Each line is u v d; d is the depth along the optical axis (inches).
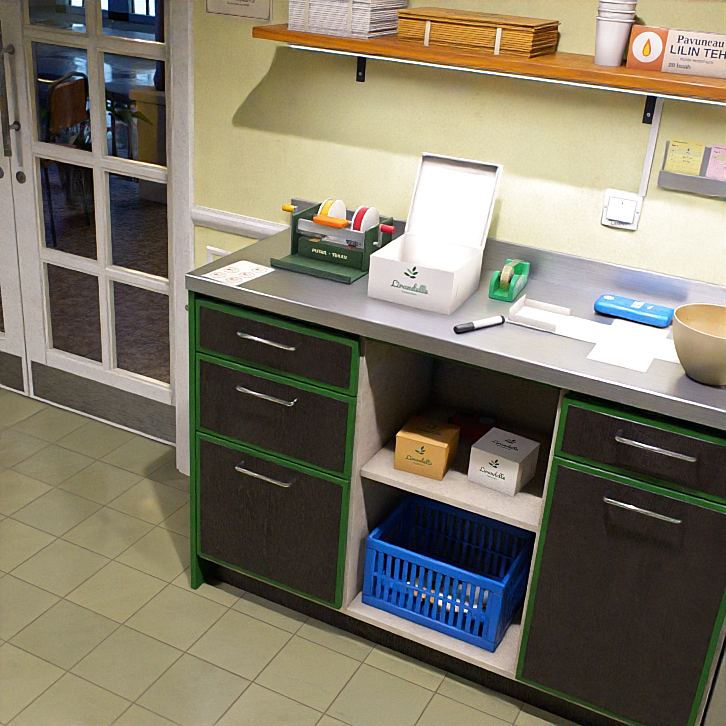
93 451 128.81
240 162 105.43
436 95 92.56
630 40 82.89
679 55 76.35
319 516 92.14
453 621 94.31
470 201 89.18
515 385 98.08
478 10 87.94
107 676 91.54
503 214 93.60
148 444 131.44
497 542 98.70
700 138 83.03
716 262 85.98
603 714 85.83
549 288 91.81
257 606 102.23
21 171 126.13
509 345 78.52
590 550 79.78
